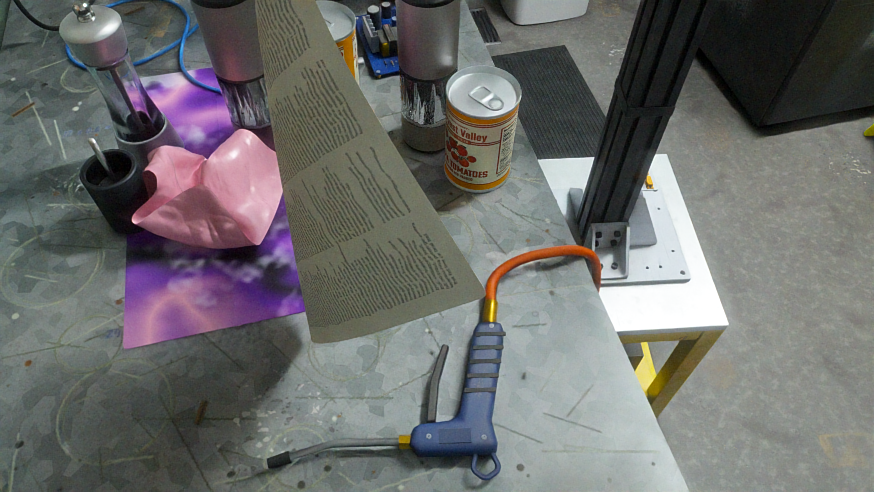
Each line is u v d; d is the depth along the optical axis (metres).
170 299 0.617
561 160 1.219
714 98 2.019
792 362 1.508
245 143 0.664
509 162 0.690
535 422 0.554
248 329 0.602
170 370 0.577
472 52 0.832
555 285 0.632
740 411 1.439
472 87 0.639
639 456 0.538
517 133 0.750
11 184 0.699
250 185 0.661
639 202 1.000
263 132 0.695
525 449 0.540
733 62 1.945
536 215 0.682
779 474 1.361
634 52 0.807
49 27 0.828
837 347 1.531
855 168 1.857
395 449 0.539
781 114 1.840
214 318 0.605
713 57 2.034
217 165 0.636
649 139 0.901
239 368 0.579
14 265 0.639
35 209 0.680
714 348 1.527
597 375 0.579
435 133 0.703
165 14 0.871
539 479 0.526
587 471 0.530
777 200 1.787
